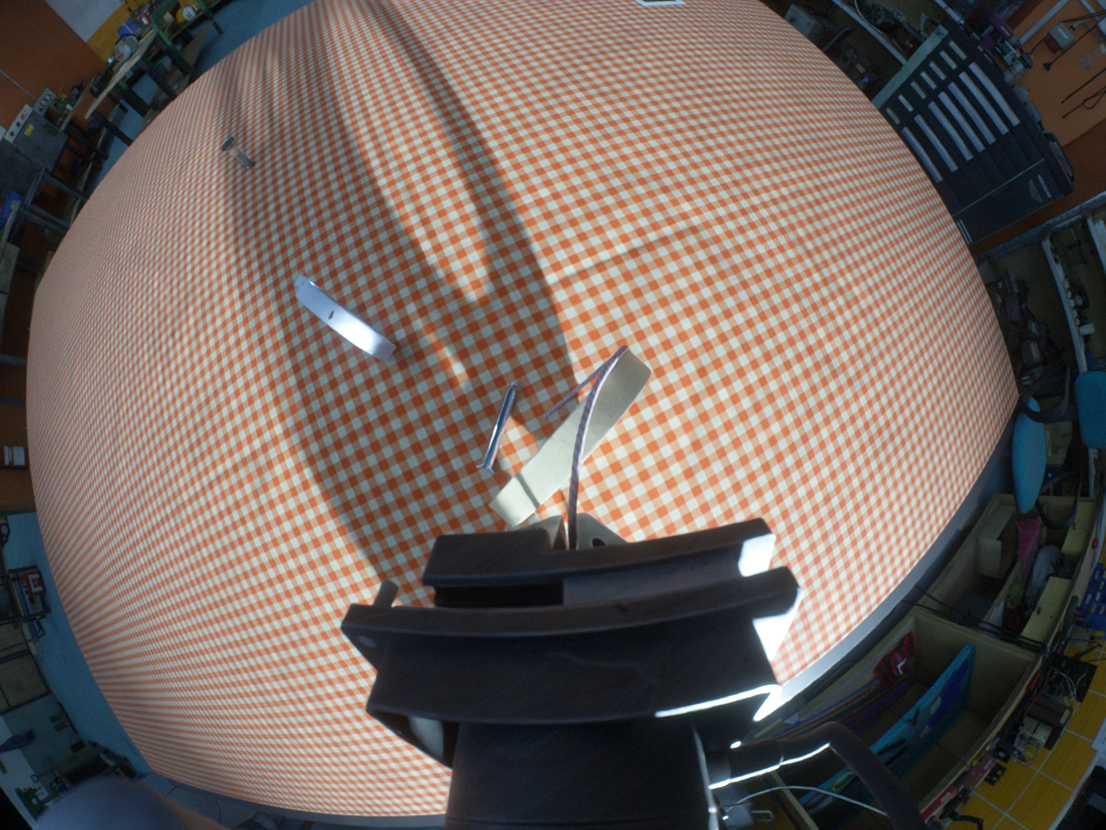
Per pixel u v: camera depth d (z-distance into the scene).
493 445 0.264
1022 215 0.534
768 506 0.267
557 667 0.059
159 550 0.234
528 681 0.057
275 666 0.230
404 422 0.265
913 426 0.281
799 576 0.261
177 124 0.304
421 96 0.304
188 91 0.317
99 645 0.185
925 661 0.812
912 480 0.275
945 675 0.558
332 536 0.252
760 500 0.268
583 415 0.140
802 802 0.500
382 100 0.303
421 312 0.275
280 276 0.275
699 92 0.317
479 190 0.290
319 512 0.254
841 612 0.257
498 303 0.278
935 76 0.570
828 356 0.285
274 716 0.219
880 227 0.308
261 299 0.272
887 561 0.264
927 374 0.289
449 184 0.290
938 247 0.314
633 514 0.264
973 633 0.580
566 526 0.261
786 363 0.282
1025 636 0.358
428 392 0.269
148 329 0.263
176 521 0.241
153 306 0.266
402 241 0.282
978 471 0.280
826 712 0.845
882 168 0.324
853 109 0.338
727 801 0.631
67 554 0.202
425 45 0.317
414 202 0.287
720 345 0.281
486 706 0.052
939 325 0.298
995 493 1.008
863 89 1.081
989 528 0.905
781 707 0.810
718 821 0.089
